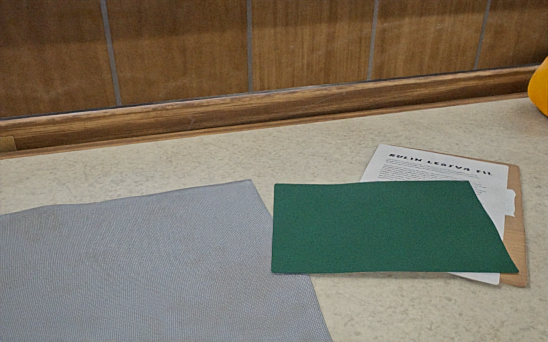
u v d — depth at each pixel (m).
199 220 0.516
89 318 0.408
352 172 0.596
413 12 2.489
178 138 0.669
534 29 2.712
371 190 0.553
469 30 2.616
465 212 0.514
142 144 0.654
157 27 2.222
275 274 0.450
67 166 0.608
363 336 0.394
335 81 2.569
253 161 0.617
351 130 0.686
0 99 2.206
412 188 0.556
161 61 2.300
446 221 0.501
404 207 0.521
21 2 2.041
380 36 2.508
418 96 0.757
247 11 2.283
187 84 2.384
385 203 0.527
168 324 0.402
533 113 0.730
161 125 0.678
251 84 2.462
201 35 2.287
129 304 0.420
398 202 0.529
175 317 0.408
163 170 0.600
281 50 2.416
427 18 2.523
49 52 2.161
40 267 0.458
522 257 0.462
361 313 0.413
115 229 0.503
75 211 0.527
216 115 0.691
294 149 0.642
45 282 0.442
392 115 0.725
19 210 0.533
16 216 0.520
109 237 0.493
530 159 0.621
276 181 0.580
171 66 2.323
